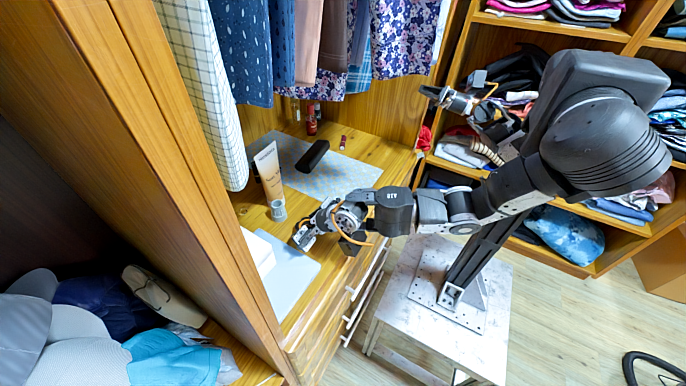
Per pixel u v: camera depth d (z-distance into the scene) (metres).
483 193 0.463
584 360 1.165
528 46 1.043
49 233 0.538
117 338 0.500
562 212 1.401
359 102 0.972
